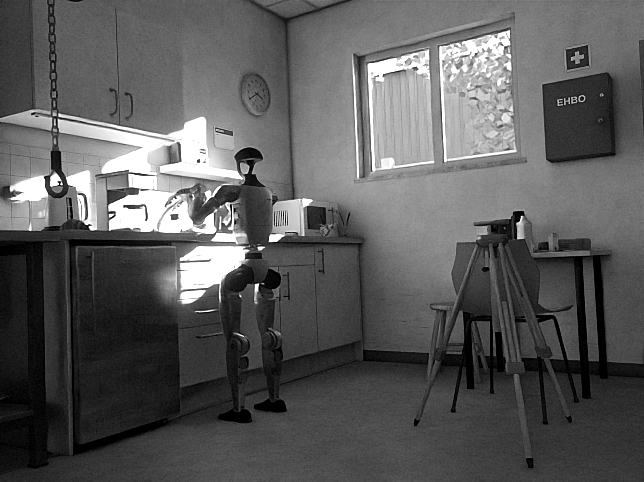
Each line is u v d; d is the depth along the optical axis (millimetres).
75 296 2517
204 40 4140
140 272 2785
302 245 3956
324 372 4122
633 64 3611
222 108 4254
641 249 3576
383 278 4468
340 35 4687
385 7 4483
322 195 4760
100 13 3038
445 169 4215
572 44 3791
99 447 2591
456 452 2321
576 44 3779
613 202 3657
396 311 4409
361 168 4644
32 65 2731
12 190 2888
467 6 4151
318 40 4794
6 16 2837
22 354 2669
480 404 3059
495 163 4030
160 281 2882
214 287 3244
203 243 3193
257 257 3010
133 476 2206
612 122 3613
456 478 2049
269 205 3057
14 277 2708
